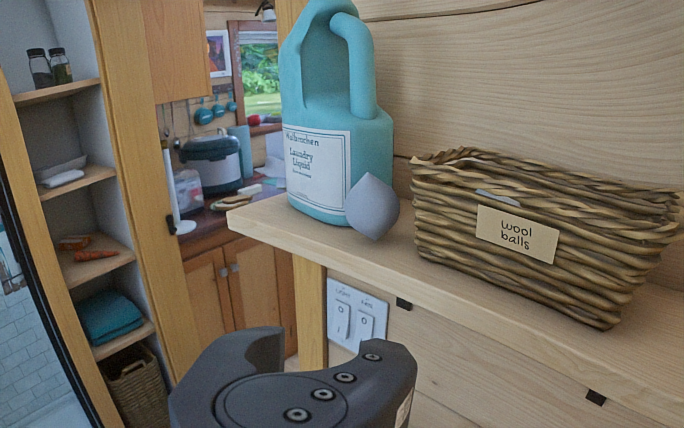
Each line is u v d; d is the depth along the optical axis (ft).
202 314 5.661
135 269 4.465
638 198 0.799
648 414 0.630
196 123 6.265
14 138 2.683
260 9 5.681
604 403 1.189
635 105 0.801
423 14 1.065
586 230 0.666
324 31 1.038
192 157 5.607
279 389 0.427
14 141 2.693
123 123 3.262
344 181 1.176
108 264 4.008
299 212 1.422
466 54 1.038
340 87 1.166
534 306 0.857
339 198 1.213
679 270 0.870
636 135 0.822
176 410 0.379
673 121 0.772
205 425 0.358
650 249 0.595
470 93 1.102
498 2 0.902
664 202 0.762
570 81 0.870
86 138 4.029
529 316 0.826
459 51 1.048
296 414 0.378
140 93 3.223
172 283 4.423
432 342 1.748
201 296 5.521
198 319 5.648
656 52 0.752
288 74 1.135
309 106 1.125
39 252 3.279
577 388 1.262
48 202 4.383
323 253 1.196
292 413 0.380
